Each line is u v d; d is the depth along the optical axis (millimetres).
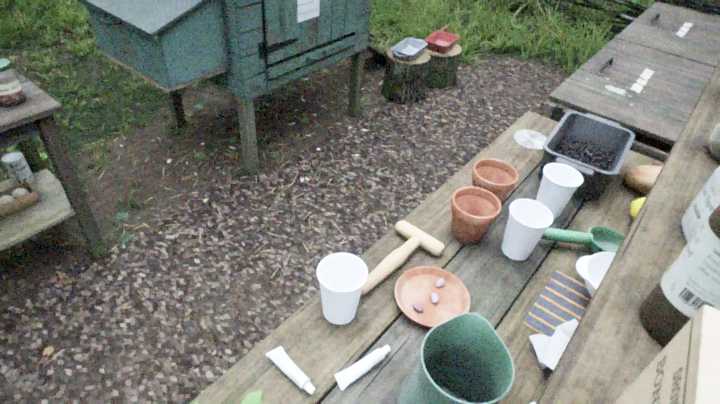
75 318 1782
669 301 406
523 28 4163
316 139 2835
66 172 1710
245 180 2489
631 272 492
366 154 2753
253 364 770
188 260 2040
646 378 298
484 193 1018
